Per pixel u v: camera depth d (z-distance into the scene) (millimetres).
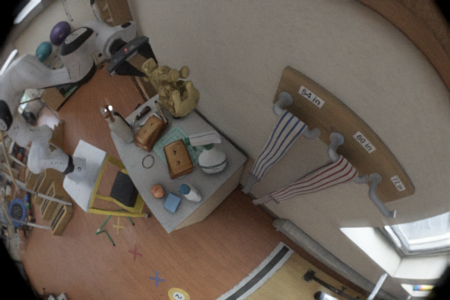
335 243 574
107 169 1338
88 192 491
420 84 56
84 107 1865
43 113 1980
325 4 101
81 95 2074
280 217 1063
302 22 147
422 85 54
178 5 269
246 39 245
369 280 476
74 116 1768
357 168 219
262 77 295
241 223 1166
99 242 903
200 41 342
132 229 1061
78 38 141
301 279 832
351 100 175
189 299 756
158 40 508
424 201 83
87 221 989
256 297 769
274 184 669
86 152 599
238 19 216
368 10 62
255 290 811
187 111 327
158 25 412
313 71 198
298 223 822
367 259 370
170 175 583
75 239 811
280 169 523
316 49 166
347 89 169
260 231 1129
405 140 114
